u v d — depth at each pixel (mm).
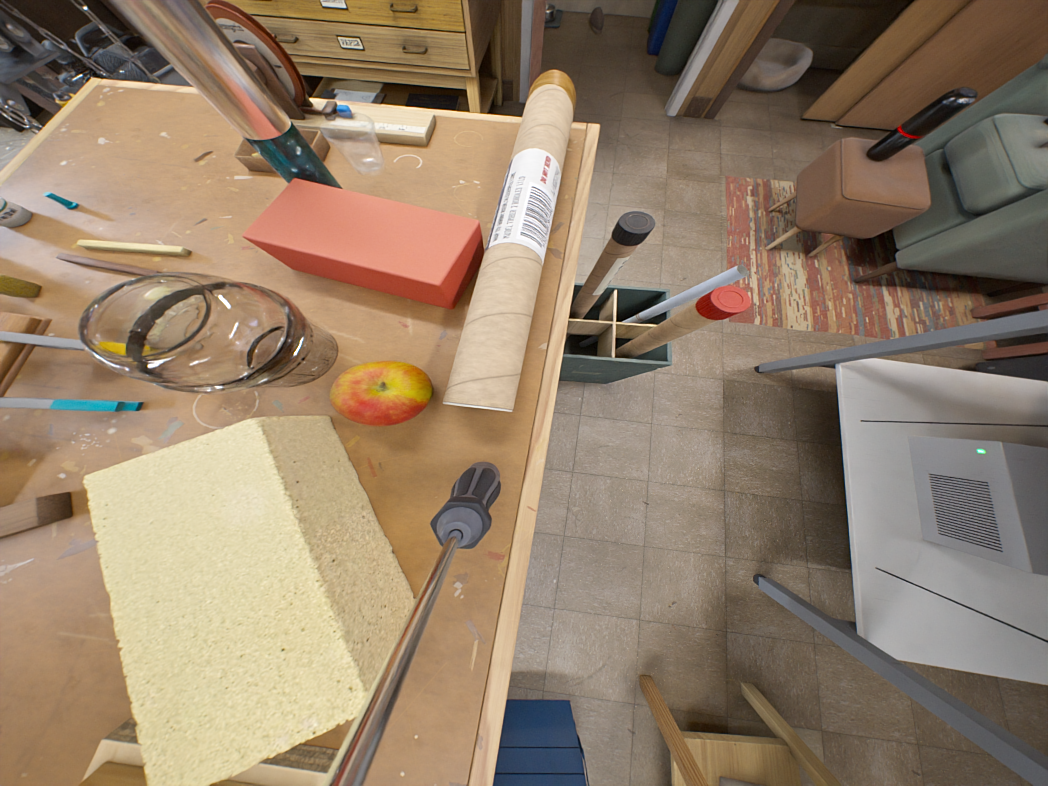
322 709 121
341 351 236
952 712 457
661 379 1008
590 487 902
